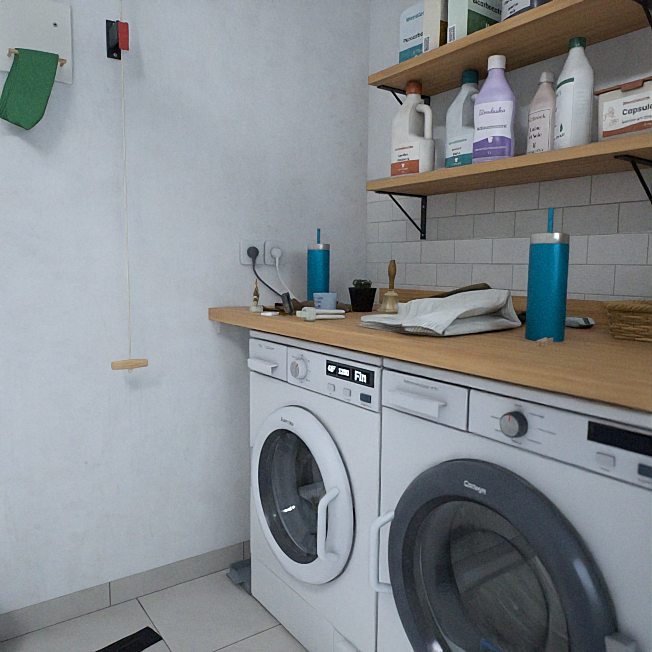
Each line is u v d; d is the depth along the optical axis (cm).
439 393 107.6
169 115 171.3
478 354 95.1
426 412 107.0
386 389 119.9
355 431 130.3
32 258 153.7
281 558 151.9
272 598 167.6
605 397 77.6
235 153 184.7
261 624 166.6
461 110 159.9
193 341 182.4
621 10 123.4
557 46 143.9
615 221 140.2
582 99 129.3
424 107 168.9
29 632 161.6
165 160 171.9
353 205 214.1
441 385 107.1
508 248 166.1
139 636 159.9
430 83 174.4
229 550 196.5
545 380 85.0
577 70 128.9
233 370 191.6
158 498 180.5
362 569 130.9
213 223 182.6
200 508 189.3
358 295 171.2
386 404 120.2
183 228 177.0
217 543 194.2
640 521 78.7
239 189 186.7
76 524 166.8
